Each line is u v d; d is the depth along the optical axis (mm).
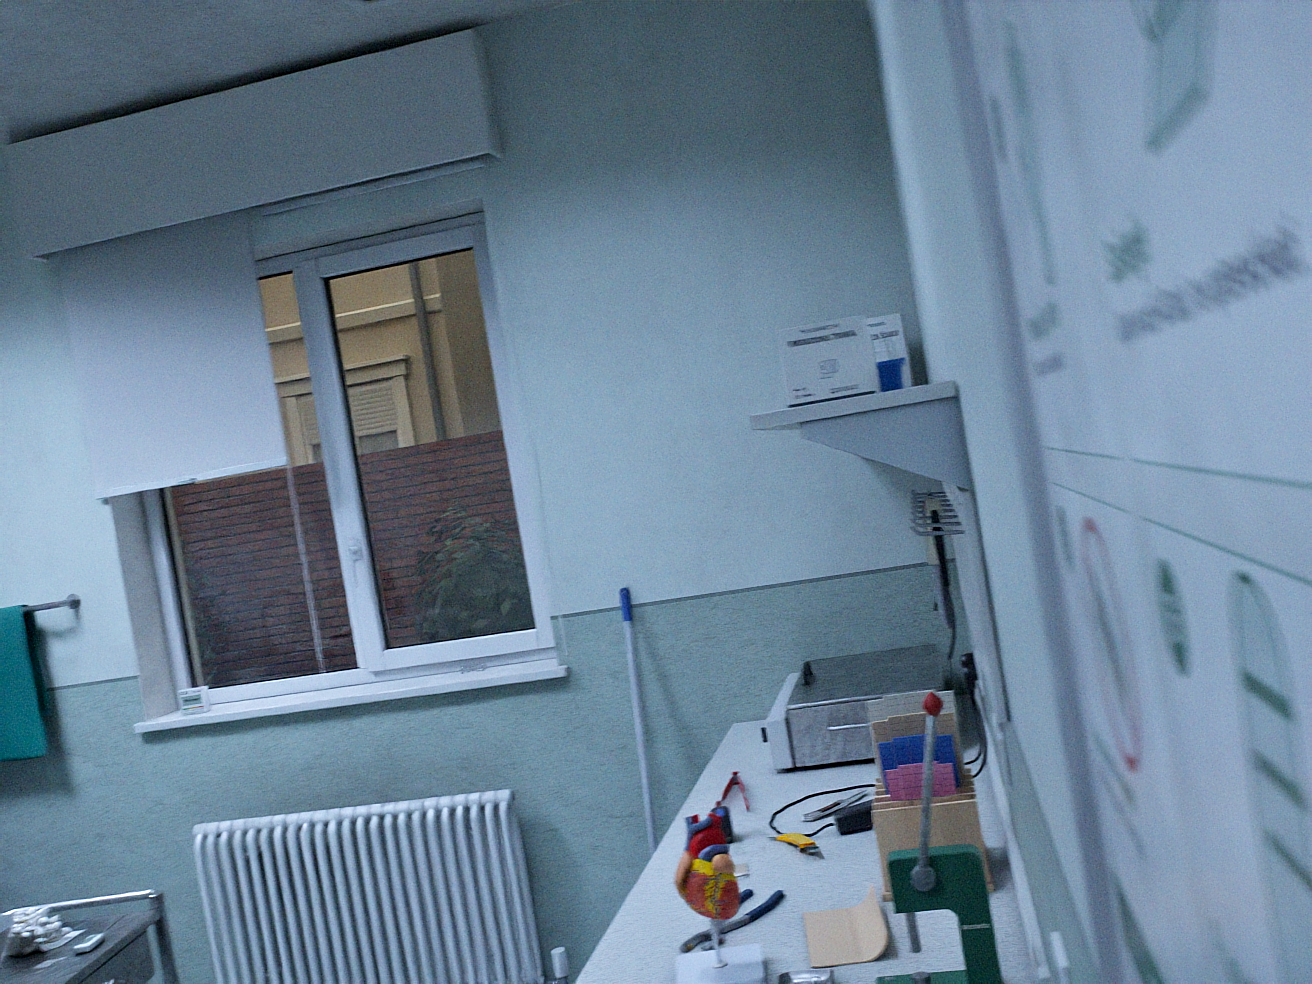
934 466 1583
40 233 3944
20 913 2604
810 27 3545
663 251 3656
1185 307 252
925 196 1604
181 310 3950
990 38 519
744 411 3629
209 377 3938
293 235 3882
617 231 3680
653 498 3693
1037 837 1383
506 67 3725
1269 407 204
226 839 3886
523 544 3938
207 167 3821
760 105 3582
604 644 3741
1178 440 280
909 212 2530
